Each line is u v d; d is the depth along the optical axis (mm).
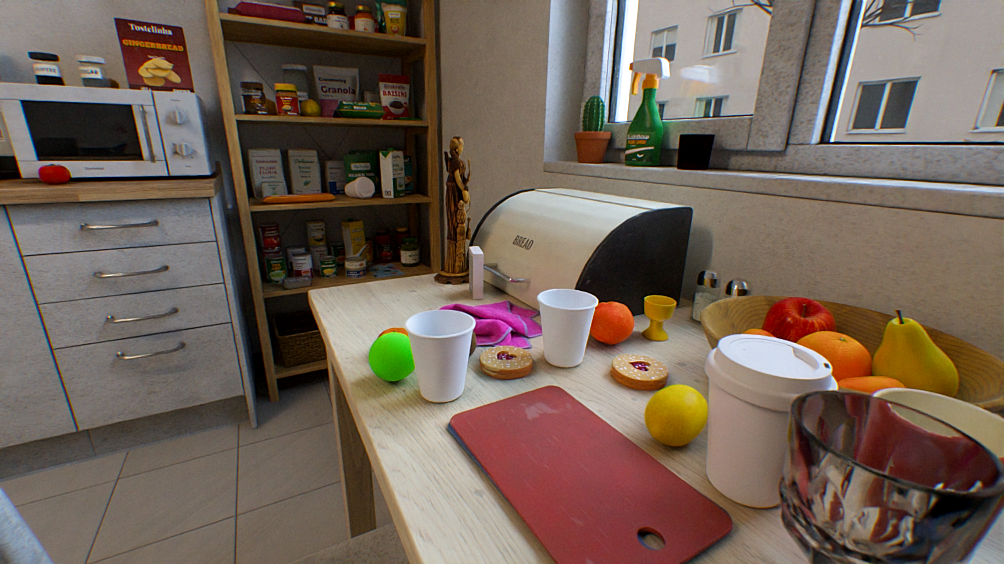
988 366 443
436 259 1963
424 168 2083
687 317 759
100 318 1312
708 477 386
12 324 1221
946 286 535
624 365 559
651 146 949
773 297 620
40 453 1386
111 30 1528
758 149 805
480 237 964
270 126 1831
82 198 1189
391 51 1834
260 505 1283
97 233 1255
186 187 1292
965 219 513
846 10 694
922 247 549
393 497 367
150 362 1405
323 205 1677
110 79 1459
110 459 1461
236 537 1181
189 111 1384
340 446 919
